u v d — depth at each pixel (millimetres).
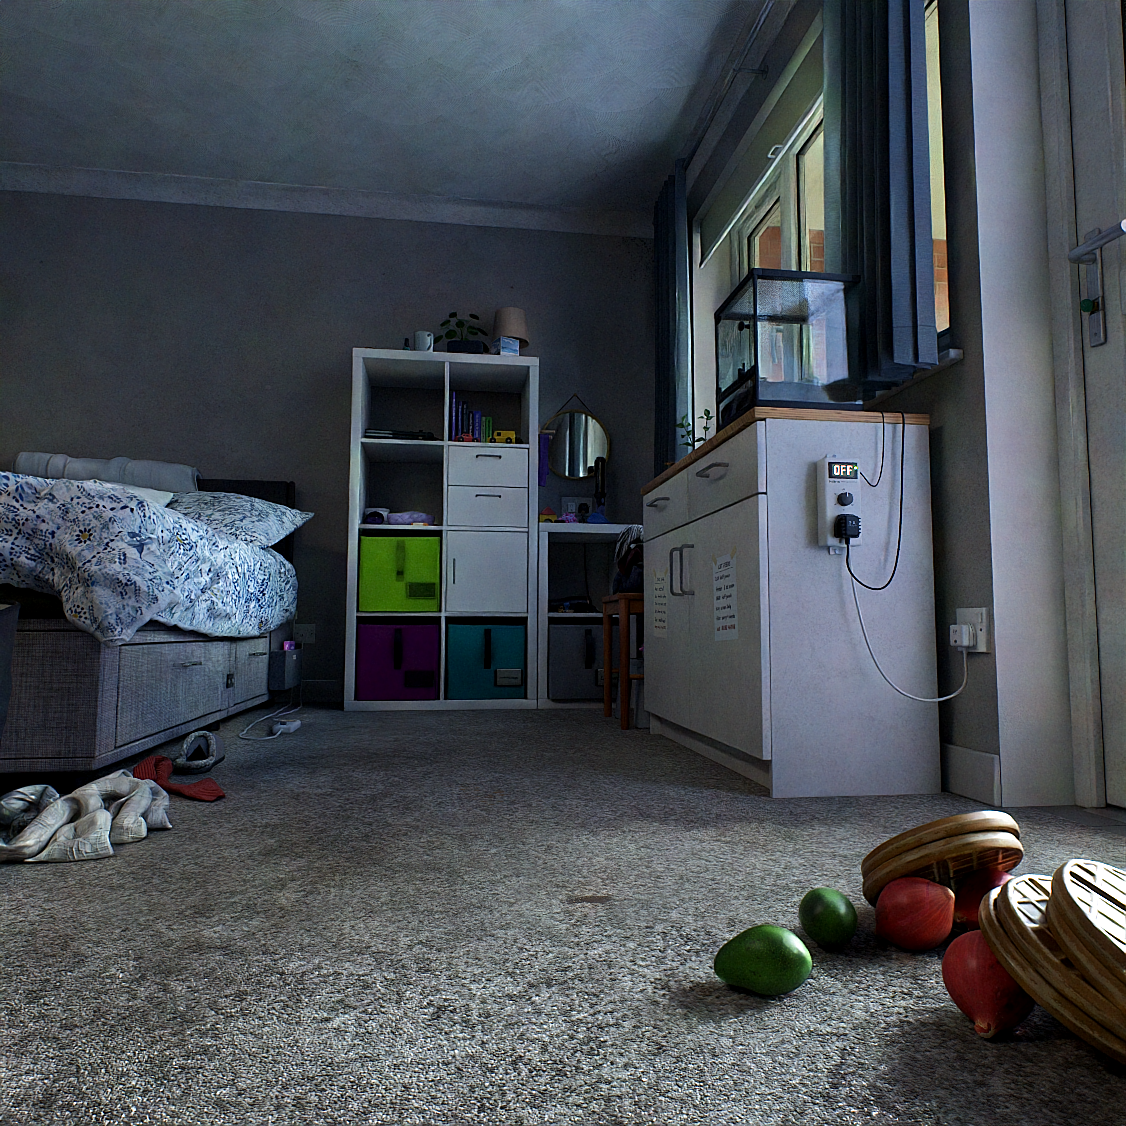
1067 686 1499
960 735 1583
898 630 1595
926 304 1570
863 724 1568
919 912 784
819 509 1577
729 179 3024
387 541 3143
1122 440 1413
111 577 1450
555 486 3687
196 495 3093
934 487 1679
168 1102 546
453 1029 646
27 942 821
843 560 1590
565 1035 638
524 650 3204
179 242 3533
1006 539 1506
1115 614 1423
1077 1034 579
